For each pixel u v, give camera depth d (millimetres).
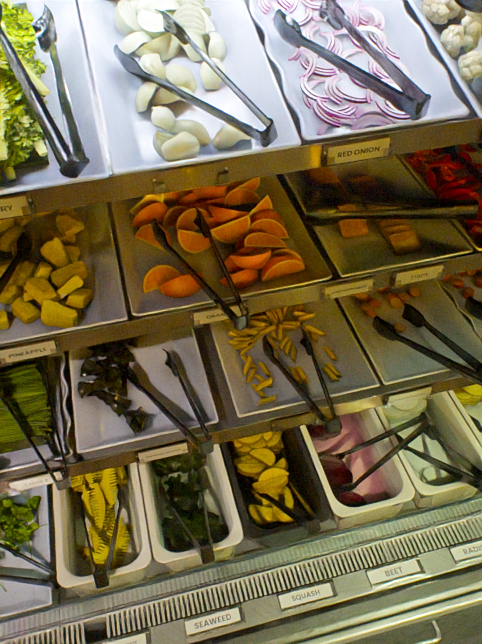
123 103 794
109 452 1057
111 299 966
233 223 1074
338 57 805
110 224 1080
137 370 1177
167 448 1051
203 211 1111
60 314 934
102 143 721
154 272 1012
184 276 987
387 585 1155
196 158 726
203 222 1063
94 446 1024
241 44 842
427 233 1082
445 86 803
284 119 757
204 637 1100
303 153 777
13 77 759
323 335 1224
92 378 1159
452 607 1250
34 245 1090
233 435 1084
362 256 1055
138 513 1177
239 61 838
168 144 721
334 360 1179
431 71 826
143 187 754
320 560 1195
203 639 1099
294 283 1012
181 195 1168
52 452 1054
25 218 1114
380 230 1096
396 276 1023
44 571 1161
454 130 810
